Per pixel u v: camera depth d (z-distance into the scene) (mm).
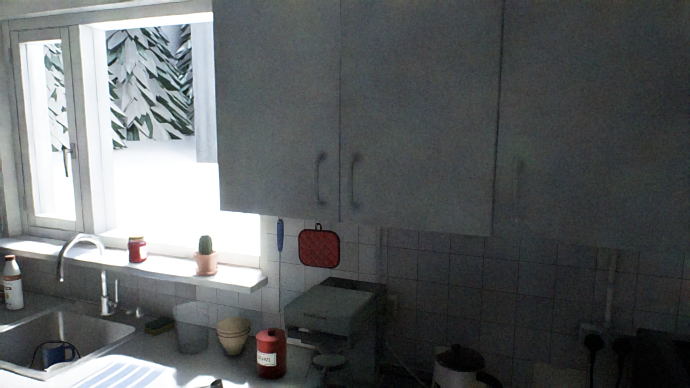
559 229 1046
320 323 1215
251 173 1327
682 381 967
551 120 1023
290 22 1221
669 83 935
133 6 1898
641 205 981
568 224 1038
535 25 1010
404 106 1139
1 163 2232
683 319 1263
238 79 1302
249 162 1324
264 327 1780
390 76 1142
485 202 1098
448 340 1516
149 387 1457
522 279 1405
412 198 1162
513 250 1403
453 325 1503
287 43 1232
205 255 1727
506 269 1418
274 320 1758
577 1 975
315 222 1552
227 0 1281
